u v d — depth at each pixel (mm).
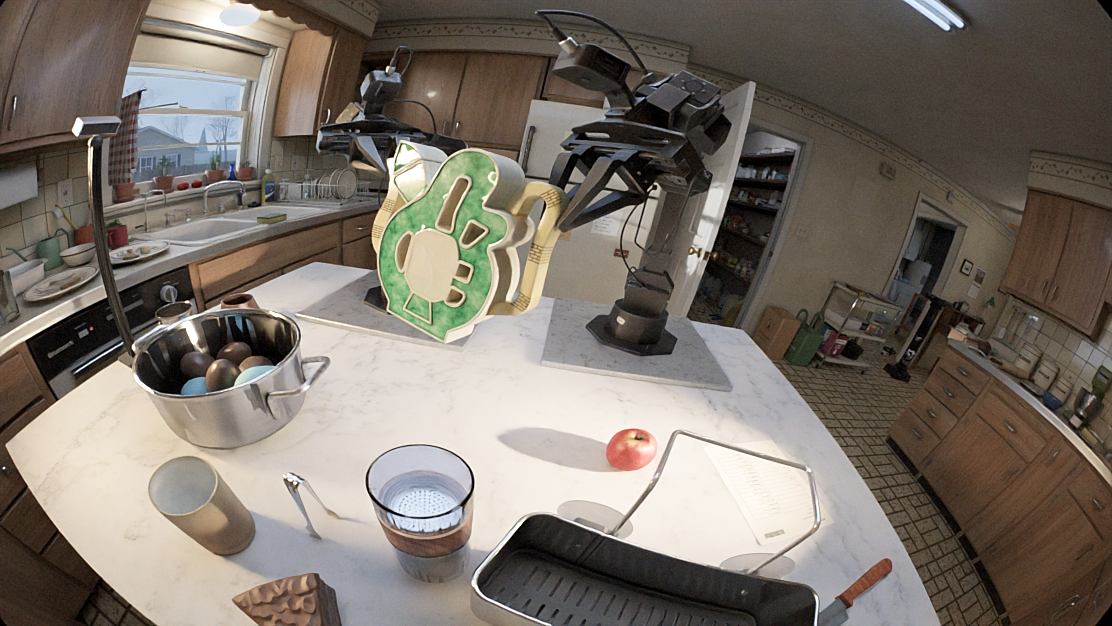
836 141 2097
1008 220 1883
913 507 1076
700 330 973
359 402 482
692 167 244
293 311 700
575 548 262
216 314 428
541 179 1878
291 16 873
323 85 1371
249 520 232
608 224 1903
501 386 591
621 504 384
